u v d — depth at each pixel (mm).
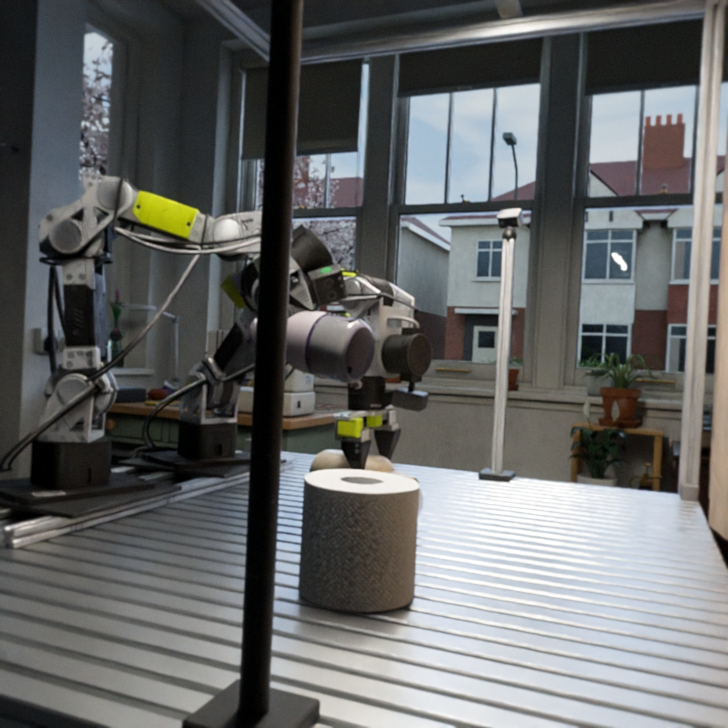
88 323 898
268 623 408
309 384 2376
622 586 724
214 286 3172
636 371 2559
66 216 886
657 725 442
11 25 2519
